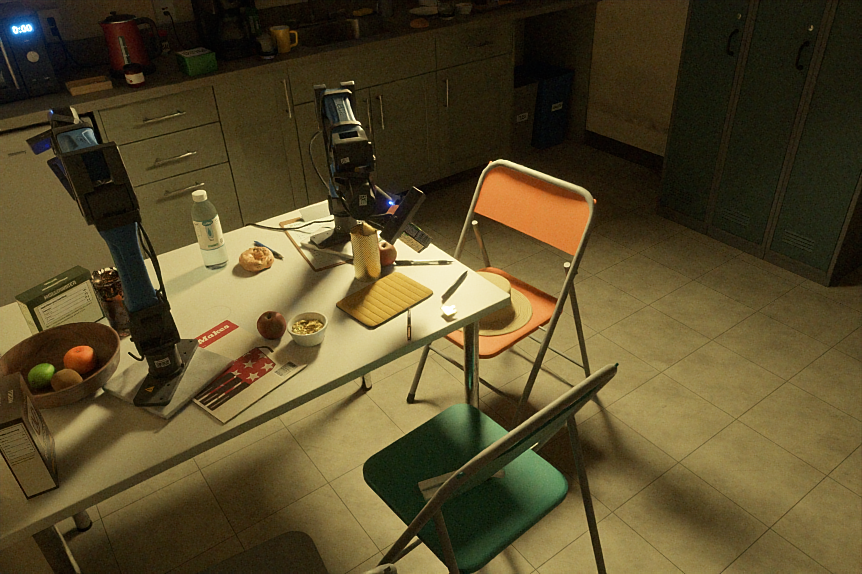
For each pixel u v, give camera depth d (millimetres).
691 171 3174
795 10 2539
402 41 3125
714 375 2408
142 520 1983
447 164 3671
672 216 3373
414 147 3496
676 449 2125
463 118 3607
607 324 2688
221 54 2844
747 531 1865
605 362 2493
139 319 1275
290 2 3360
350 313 1541
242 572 1336
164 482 2101
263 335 1457
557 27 4093
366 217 1328
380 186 3464
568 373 2451
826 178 2668
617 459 2101
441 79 3400
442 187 3816
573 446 1457
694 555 1810
